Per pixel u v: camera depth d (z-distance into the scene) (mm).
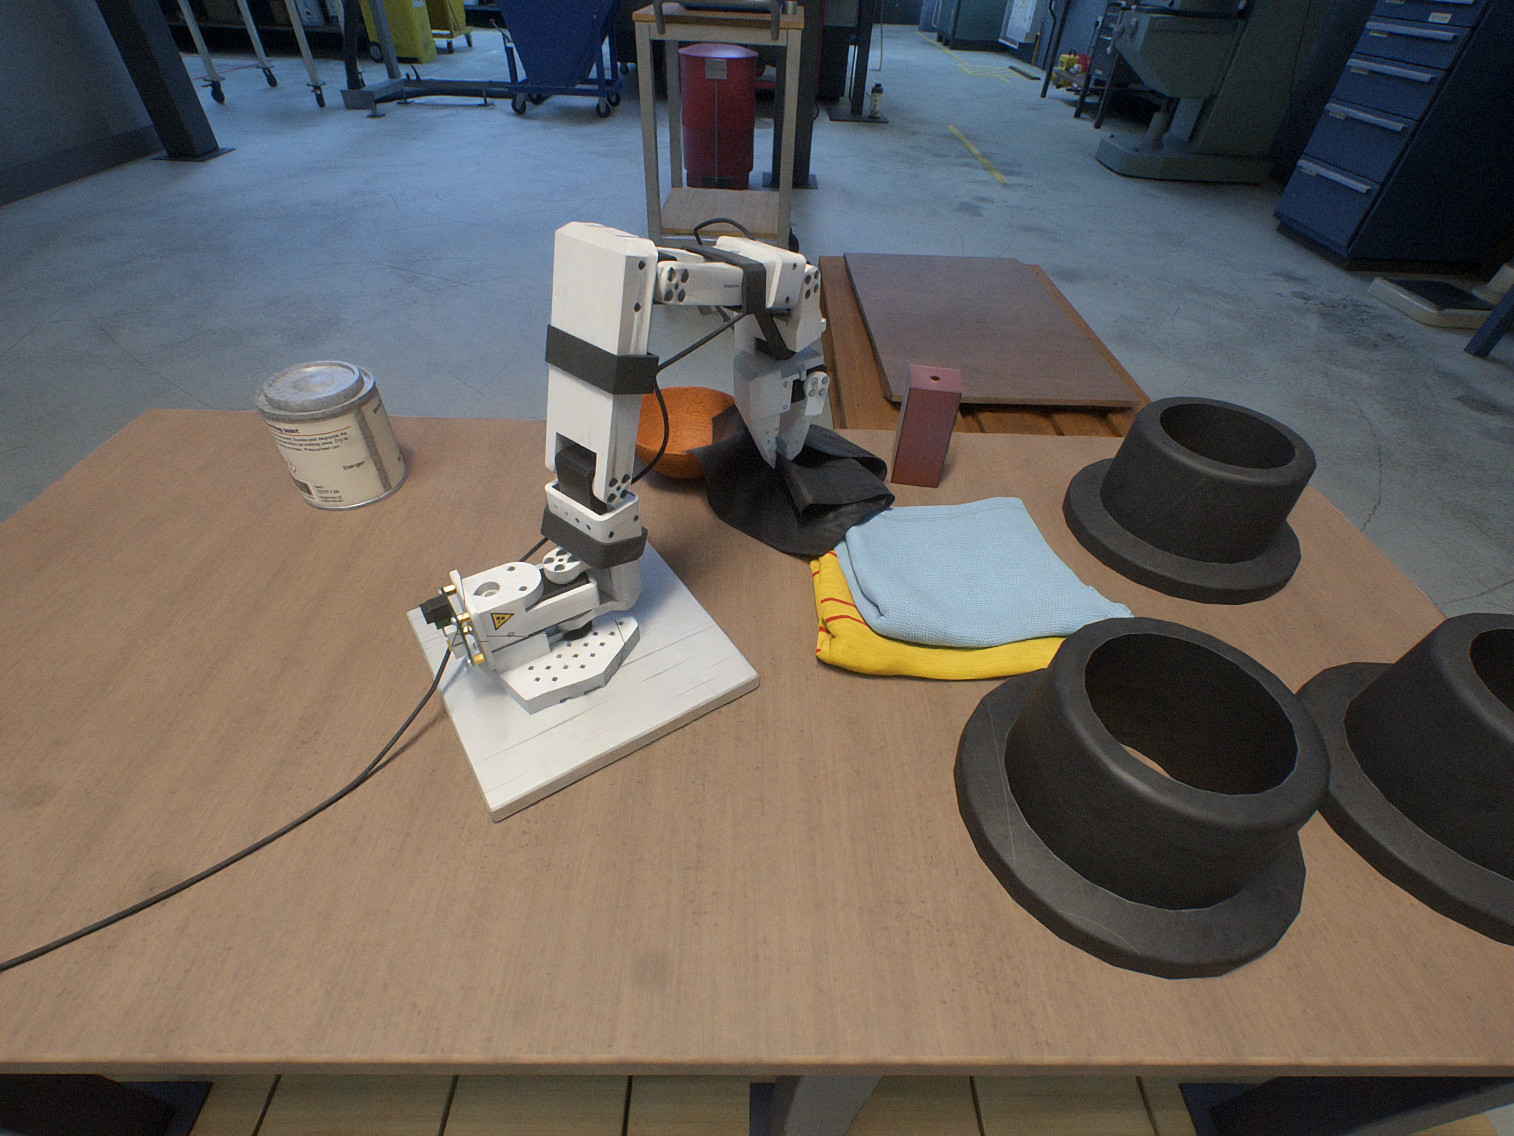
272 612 511
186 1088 691
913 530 601
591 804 408
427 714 450
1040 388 1688
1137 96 5863
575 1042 321
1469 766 366
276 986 333
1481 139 2693
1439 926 374
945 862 390
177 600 517
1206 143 4087
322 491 586
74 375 1952
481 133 4409
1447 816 379
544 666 446
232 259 2649
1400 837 391
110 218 2945
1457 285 2790
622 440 389
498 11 9262
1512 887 370
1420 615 555
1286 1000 345
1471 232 2918
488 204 3294
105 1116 600
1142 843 331
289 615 510
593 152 4144
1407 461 1878
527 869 379
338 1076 708
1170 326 2508
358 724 443
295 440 553
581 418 388
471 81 4975
